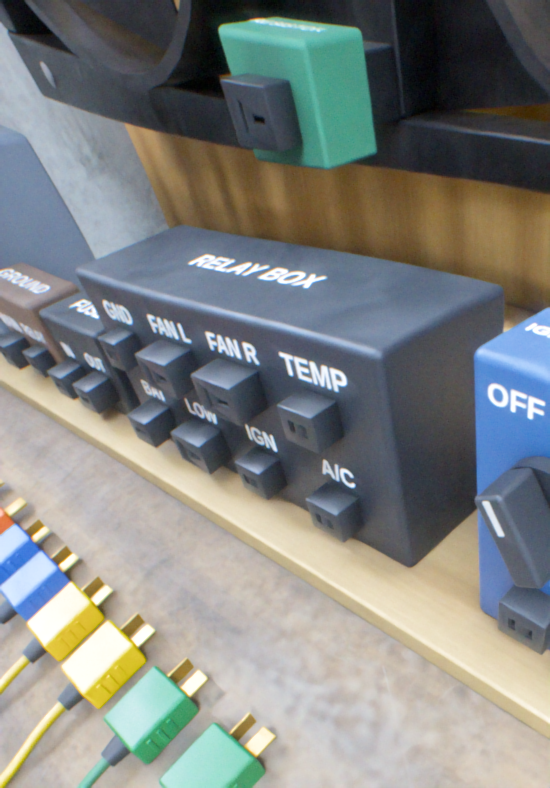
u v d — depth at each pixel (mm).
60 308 249
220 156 351
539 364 112
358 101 175
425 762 188
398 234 323
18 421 314
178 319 174
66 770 188
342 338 141
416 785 184
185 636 216
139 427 235
